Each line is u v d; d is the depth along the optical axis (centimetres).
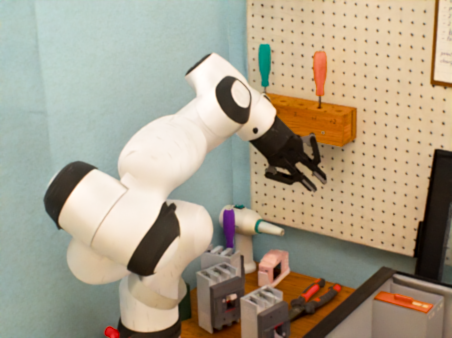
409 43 202.0
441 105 202.5
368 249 227.3
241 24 226.9
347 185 221.9
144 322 186.6
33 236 188.4
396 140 211.1
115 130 202.6
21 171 182.4
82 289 203.4
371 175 217.5
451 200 205.1
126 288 186.1
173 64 214.6
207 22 222.1
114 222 147.3
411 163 210.8
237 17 226.9
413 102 205.9
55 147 188.7
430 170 208.8
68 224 149.9
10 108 177.1
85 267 156.0
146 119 210.4
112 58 197.5
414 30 200.5
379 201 218.5
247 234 233.2
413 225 215.6
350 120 212.4
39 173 186.5
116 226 147.2
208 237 181.2
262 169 234.1
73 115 191.2
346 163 220.2
